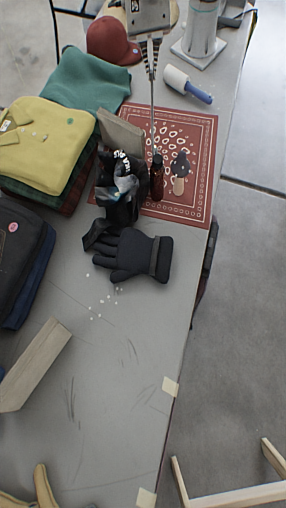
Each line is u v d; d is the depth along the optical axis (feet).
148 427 1.694
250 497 2.745
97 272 2.154
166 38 3.472
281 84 6.681
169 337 1.918
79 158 2.316
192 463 3.593
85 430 1.704
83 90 3.020
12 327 1.906
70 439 1.688
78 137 2.269
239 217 5.147
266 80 6.774
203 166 2.553
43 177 2.114
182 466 3.585
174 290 2.061
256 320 4.330
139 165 2.342
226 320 4.355
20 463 1.650
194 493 3.463
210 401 3.886
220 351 4.163
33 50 7.836
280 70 6.905
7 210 2.002
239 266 4.731
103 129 2.550
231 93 2.968
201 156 2.606
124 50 3.225
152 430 1.687
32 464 1.644
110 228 2.163
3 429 1.729
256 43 7.438
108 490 1.573
